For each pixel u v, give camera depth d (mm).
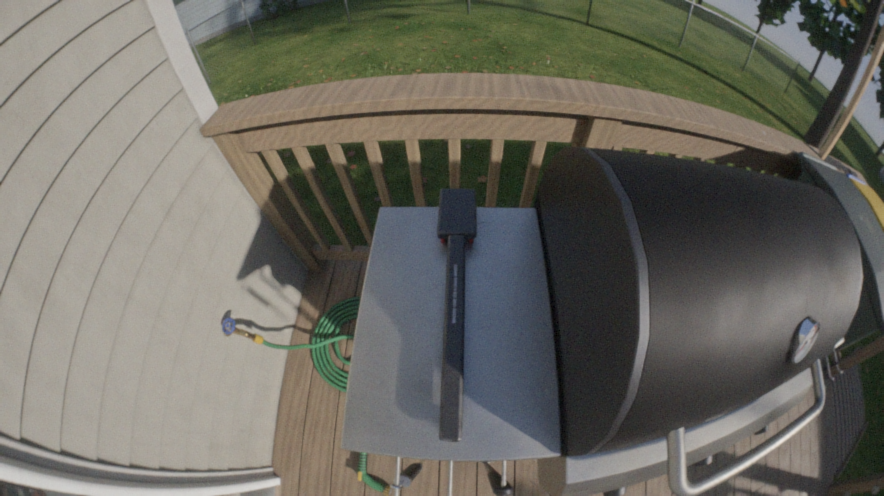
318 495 838
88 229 325
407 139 826
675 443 222
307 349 1237
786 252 200
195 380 633
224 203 854
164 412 473
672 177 263
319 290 1419
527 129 777
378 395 362
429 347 402
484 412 347
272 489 819
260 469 804
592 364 274
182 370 592
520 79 708
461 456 312
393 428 335
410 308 438
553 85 692
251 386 916
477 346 401
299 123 769
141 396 410
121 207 428
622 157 299
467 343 405
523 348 397
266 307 1099
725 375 194
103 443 221
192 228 699
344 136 810
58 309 214
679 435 225
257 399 940
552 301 440
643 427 213
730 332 192
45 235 195
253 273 1029
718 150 741
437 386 369
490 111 753
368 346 403
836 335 190
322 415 1059
